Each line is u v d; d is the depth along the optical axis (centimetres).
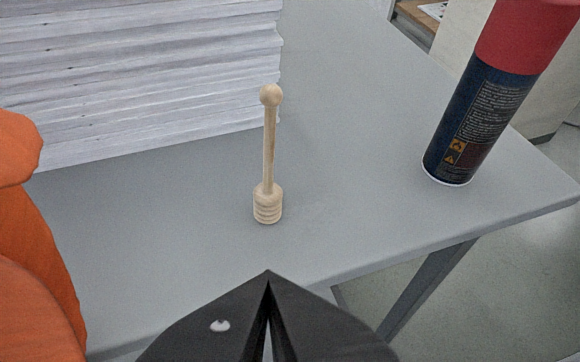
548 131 154.7
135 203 26.2
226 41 26.1
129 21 22.3
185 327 8.2
